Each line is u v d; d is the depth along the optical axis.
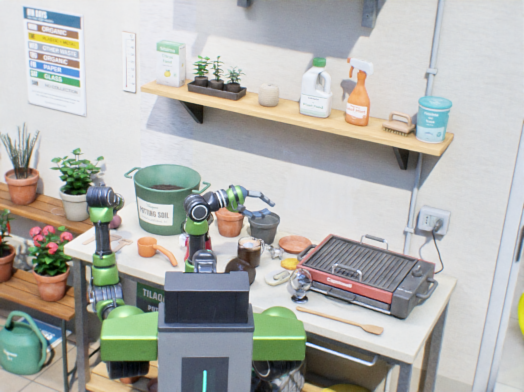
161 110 3.412
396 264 2.961
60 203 3.771
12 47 3.646
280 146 3.223
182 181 3.377
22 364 3.762
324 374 3.513
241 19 3.107
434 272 2.981
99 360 3.920
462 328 3.149
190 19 3.204
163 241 3.205
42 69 3.605
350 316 2.799
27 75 3.655
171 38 3.271
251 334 2.179
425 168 2.990
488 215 2.947
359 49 2.944
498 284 3.029
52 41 3.528
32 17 3.531
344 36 2.952
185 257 3.065
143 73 3.387
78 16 3.423
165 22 3.258
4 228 3.654
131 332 2.291
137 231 3.267
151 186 3.351
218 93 3.097
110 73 3.461
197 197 2.677
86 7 3.398
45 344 3.732
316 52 3.020
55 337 4.037
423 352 3.261
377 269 2.913
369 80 2.968
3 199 3.777
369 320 2.783
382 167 3.063
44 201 3.781
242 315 2.171
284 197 3.296
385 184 3.082
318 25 2.981
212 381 2.228
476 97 2.820
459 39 2.777
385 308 2.792
